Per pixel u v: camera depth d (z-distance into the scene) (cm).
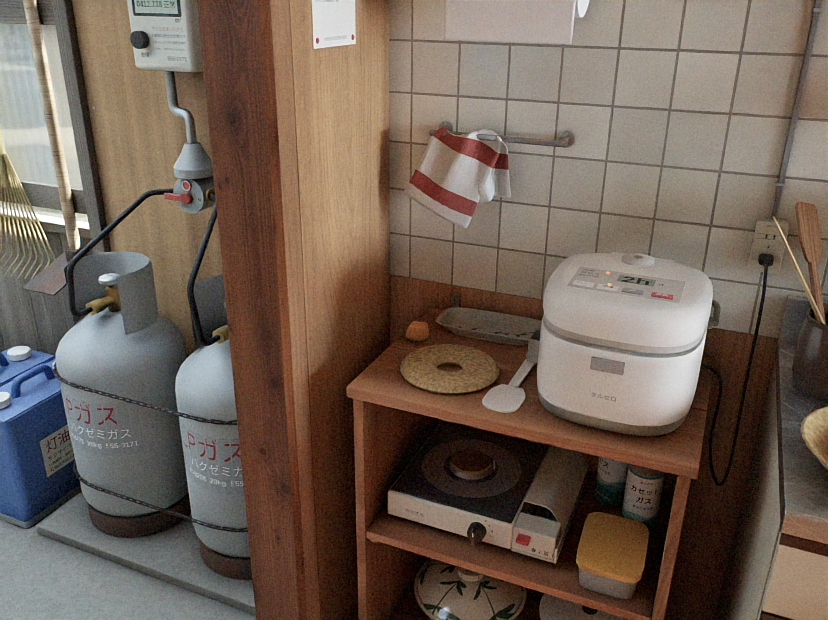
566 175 143.3
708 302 114.6
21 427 200.0
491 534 138.2
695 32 125.7
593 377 114.5
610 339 111.4
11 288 239.8
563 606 154.4
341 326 149.6
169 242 200.8
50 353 243.8
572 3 119.8
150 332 187.3
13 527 207.6
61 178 204.5
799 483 97.6
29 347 247.1
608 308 110.5
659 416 114.1
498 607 156.6
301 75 121.0
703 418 123.7
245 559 192.6
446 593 158.6
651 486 137.5
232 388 166.0
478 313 158.5
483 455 152.8
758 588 103.7
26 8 187.2
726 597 147.6
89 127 196.7
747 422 146.4
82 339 182.8
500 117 144.4
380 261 161.8
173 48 161.7
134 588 187.0
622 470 148.6
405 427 156.0
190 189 178.4
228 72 113.0
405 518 145.6
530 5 122.5
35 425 203.9
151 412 187.6
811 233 120.8
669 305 110.3
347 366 155.3
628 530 136.6
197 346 175.2
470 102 145.7
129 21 180.2
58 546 200.7
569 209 145.4
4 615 178.5
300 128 123.4
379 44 144.4
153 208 198.7
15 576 190.3
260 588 154.6
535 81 139.3
